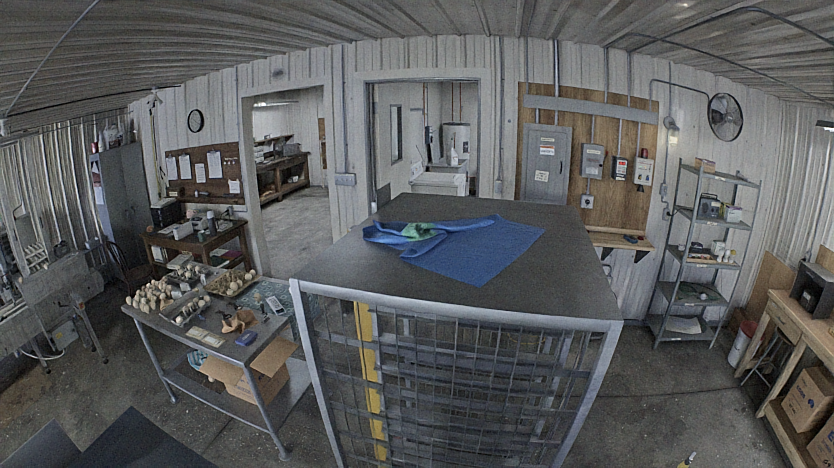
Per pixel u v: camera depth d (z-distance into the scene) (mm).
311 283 681
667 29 1274
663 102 2125
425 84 5351
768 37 745
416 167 4588
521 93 2427
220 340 1462
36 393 1445
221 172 3387
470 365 670
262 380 1763
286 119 7807
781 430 1054
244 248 3537
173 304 1646
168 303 1677
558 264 737
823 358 871
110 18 791
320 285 676
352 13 1731
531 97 2352
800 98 1316
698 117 2040
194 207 3757
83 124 2844
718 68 1640
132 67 1730
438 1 1540
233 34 1752
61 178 2636
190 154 3451
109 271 3423
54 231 2605
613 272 2747
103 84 1820
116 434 262
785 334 1295
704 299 2190
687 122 2108
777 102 1653
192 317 1598
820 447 698
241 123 3144
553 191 2529
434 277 698
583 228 952
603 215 2576
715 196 2215
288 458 1692
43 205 2397
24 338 1373
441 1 1544
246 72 2952
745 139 1931
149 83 2512
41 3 421
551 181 2507
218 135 3297
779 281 1790
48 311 1672
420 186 4253
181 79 2924
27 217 1791
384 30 2259
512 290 641
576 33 1916
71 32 723
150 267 3080
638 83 2145
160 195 3820
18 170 1949
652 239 2543
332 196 3164
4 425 994
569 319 548
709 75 1878
